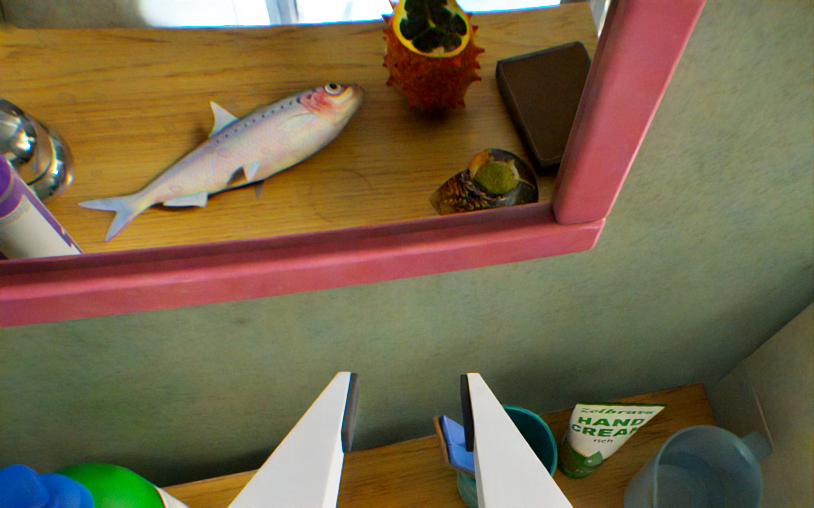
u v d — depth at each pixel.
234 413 0.502
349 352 0.450
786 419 0.573
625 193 0.354
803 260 0.494
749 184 0.378
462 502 0.586
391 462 0.586
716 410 0.678
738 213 0.405
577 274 0.424
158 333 0.376
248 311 0.374
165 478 0.604
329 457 0.161
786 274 0.510
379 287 0.381
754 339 0.637
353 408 0.187
